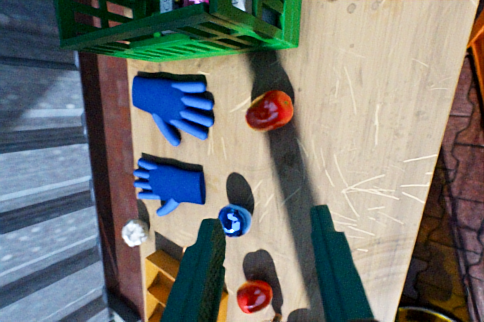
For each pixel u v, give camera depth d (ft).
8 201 1.559
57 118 1.685
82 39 1.053
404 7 0.873
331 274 0.362
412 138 0.933
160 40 1.064
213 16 0.709
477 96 2.836
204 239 0.485
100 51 1.295
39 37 1.529
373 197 1.051
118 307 9.258
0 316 1.600
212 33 0.896
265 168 1.331
